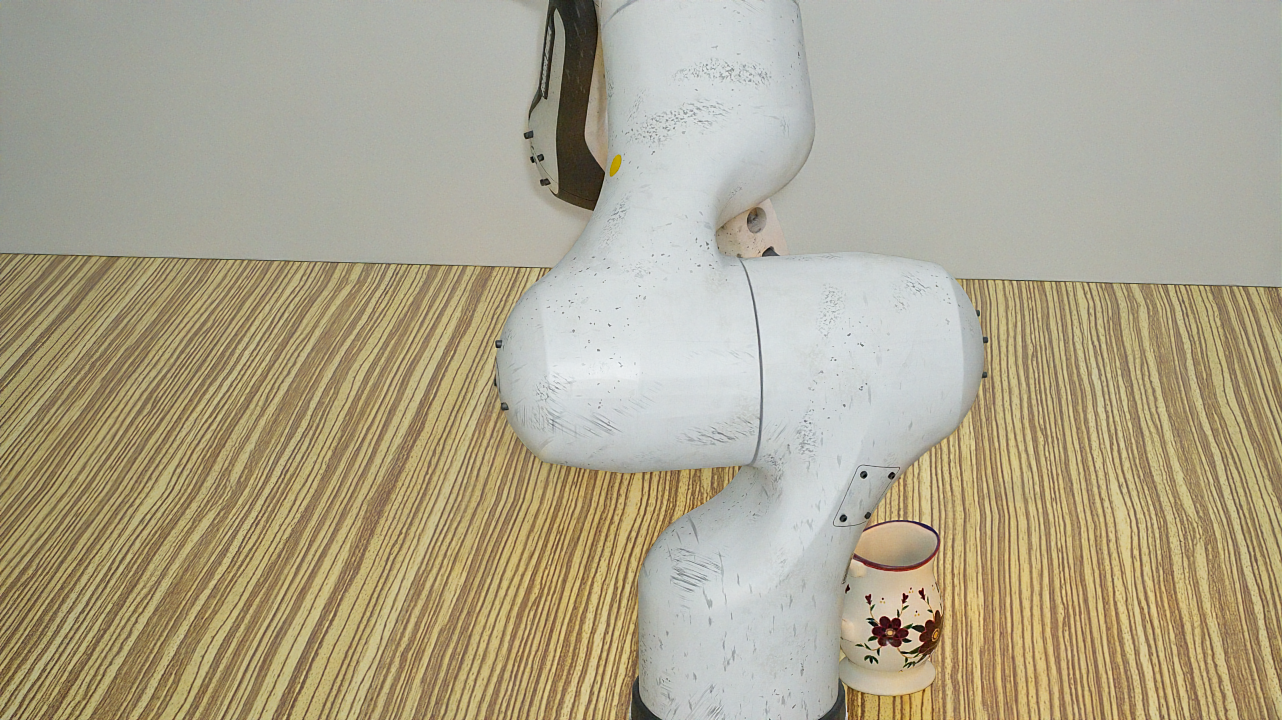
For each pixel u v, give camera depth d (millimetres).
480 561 1965
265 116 2563
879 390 1342
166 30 2542
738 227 2056
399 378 2316
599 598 1906
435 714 1746
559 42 1795
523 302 1354
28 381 2314
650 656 1418
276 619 1878
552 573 1946
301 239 2606
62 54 2561
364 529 2020
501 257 2592
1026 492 2078
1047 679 1787
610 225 1361
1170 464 2129
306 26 2527
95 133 2587
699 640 1388
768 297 1342
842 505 1365
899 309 1348
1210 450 2155
